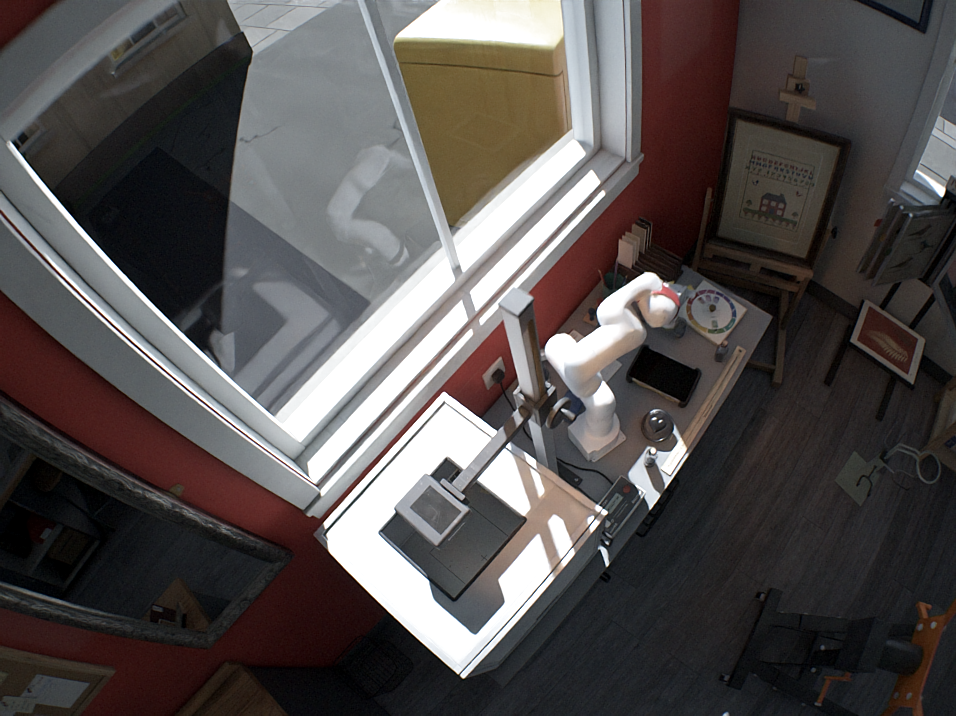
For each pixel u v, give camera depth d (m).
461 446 1.228
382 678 2.065
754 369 2.484
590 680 1.929
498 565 1.077
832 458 2.170
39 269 0.488
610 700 1.866
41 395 0.574
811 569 1.945
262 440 1.097
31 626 0.672
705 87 1.822
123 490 0.735
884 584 1.799
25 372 0.539
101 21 0.392
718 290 1.813
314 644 1.731
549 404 1.089
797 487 2.149
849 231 2.126
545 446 1.288
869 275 1.812
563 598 1.422
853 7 1.308
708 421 1.602
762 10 1.629
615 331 1.166
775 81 1.861
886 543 1.892
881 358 2.020
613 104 1.449
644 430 1.602
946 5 0.970
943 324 1.958
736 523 2.140
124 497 0.751
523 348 0.893
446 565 1.515
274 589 1.326
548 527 1.100
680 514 2.219
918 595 1.709
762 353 2.517
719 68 1.841
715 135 2.199
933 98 1.293
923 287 1.944
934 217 1.448
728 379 1.652
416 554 1.546
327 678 1.813
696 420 1.607
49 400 0.589
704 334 1.739
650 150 1.714
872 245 1.695
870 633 1.071
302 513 1.252
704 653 1.884
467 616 1.032
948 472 1.946
